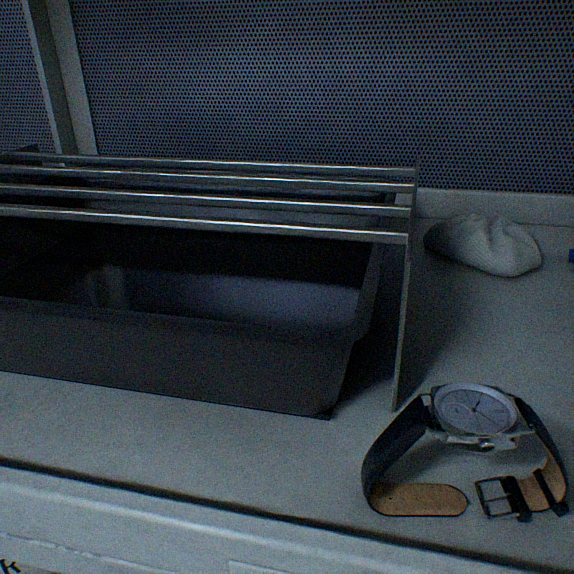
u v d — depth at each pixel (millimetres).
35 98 676
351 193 525
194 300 430
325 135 607
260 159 640
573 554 227
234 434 298
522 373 342
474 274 475
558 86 527
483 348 369
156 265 494
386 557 190
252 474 271
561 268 482
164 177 434
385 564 188
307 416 306
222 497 258
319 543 195
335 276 464
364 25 544
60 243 550
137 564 228
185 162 474
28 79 666
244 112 618
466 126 566
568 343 372
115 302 430
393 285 459
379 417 307
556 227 574
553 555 226
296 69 581
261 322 396
